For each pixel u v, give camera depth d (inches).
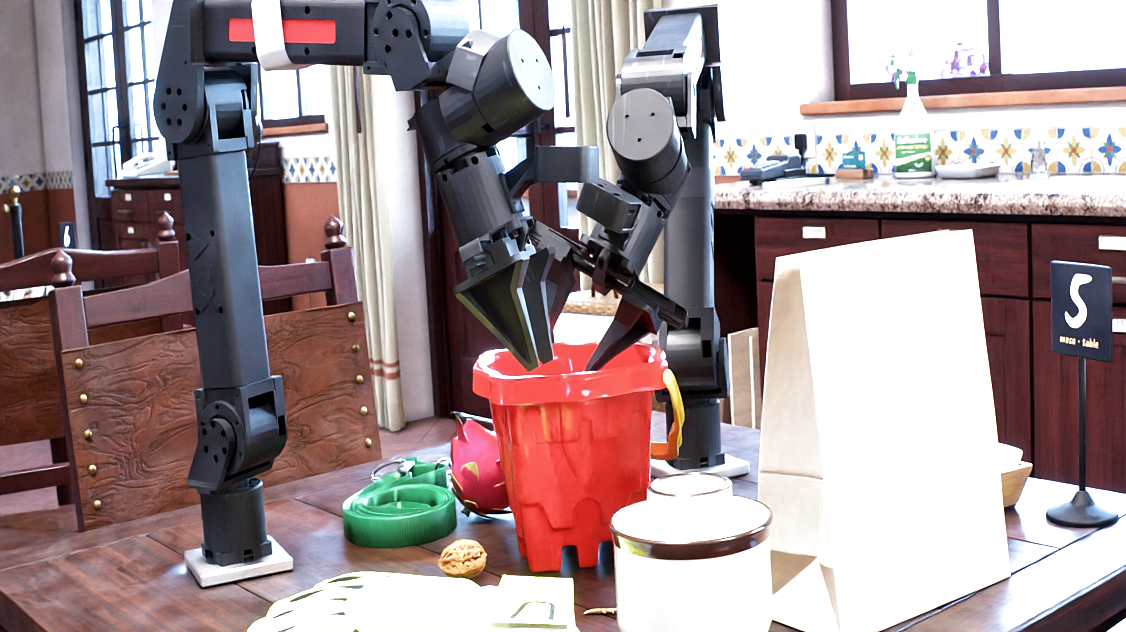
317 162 248.57
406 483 57.74
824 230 131.13
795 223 134.08
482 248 42.80
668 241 59.31
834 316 40.68
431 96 232.77
